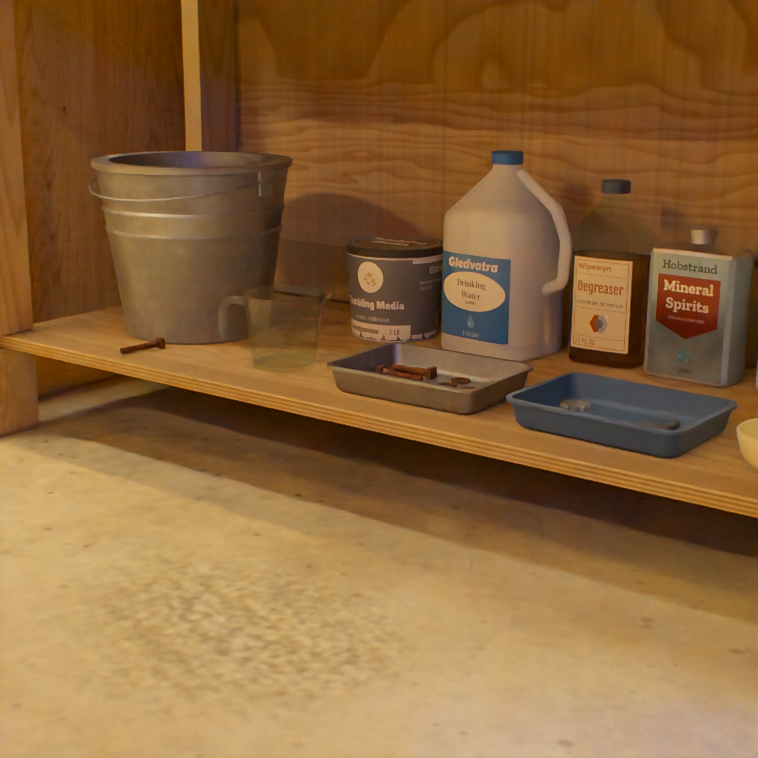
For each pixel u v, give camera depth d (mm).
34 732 1104
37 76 2015
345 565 1458
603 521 1596
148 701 1156
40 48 2011
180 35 2241
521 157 1750
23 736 1097
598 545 1520
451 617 1328
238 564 1459
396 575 1431
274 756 1069
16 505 1638
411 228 2043
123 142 2176
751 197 1703
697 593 1390
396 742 1091
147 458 1824
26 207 2038
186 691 1174
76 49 2067
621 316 1696
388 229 2070
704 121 1720
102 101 2126
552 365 1743
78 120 2093
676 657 1245
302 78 2113
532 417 1442
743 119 1688
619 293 1690
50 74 2034
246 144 2215
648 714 1139
